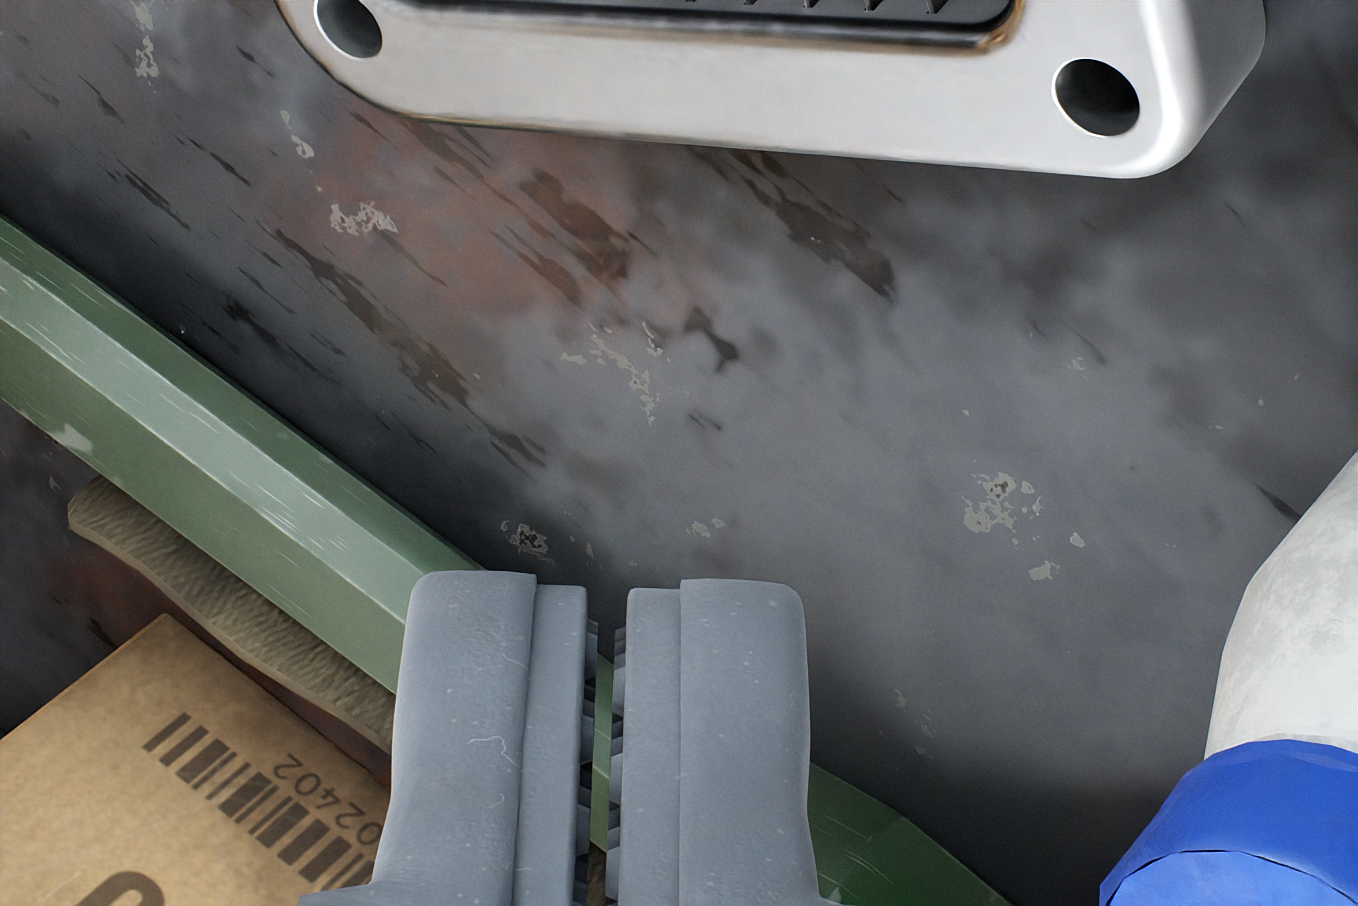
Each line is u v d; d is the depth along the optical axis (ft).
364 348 1.737
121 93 1.747
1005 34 1.266
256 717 1.938
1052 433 1.476
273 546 1.746
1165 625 1.496
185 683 1.940
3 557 2.059
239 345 1.800
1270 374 1.385
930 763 1.640
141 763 1.889
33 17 1.758
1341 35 1.277
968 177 1.427
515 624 0.618
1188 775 1.119
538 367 1.661
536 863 0.560
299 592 1.753
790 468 1.590
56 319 1.783
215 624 1.805
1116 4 1.226
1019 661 1.564
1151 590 1.490
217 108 1.706
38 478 1.988
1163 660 1.508
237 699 1.943
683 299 1.573
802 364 1.548
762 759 0.590
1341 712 1.106
